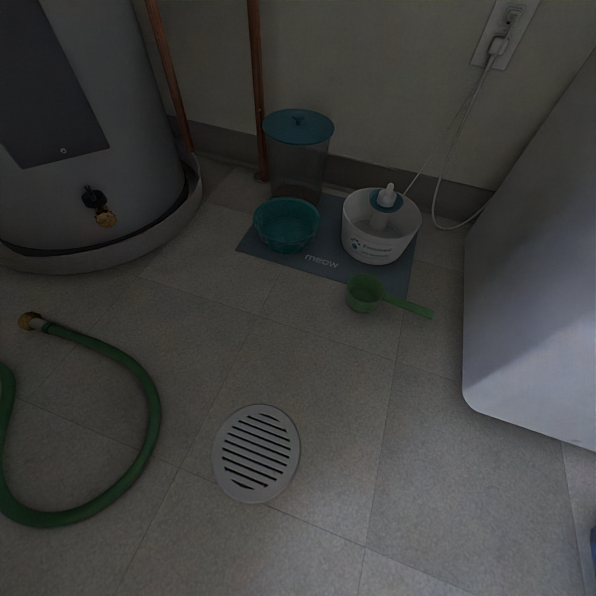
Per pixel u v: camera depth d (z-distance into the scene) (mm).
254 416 501
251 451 471
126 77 528
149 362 549
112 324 590
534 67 564
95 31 456
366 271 707
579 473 481
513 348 398
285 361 565
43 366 533
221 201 835
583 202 351
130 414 494
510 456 490
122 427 482
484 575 401
